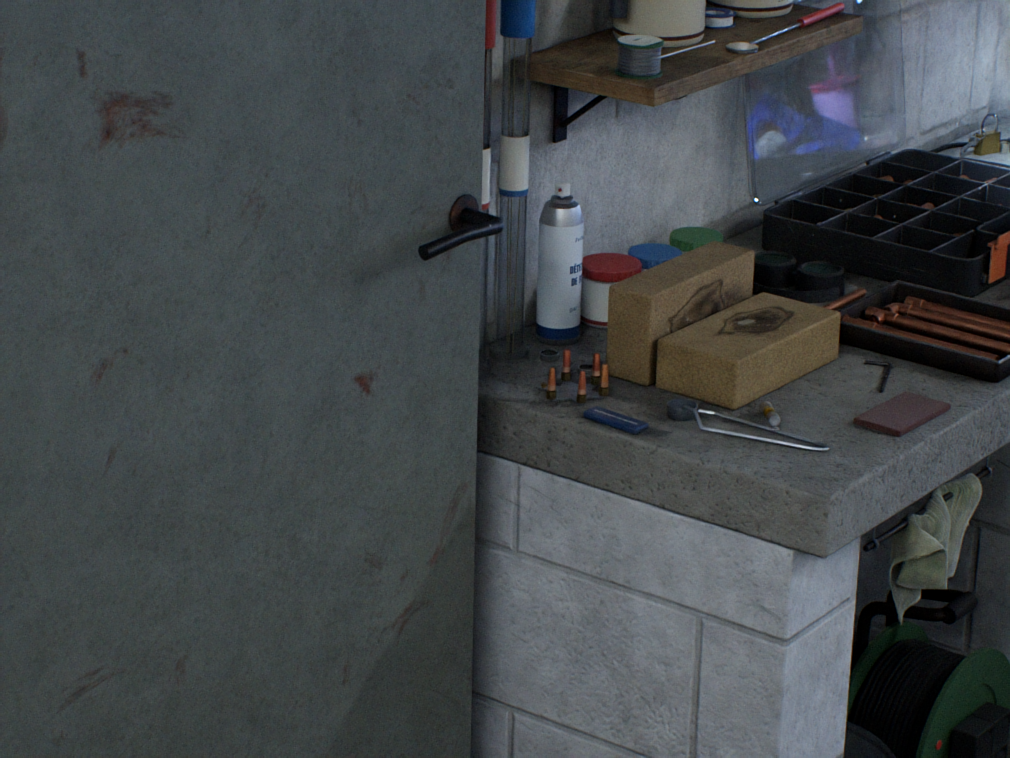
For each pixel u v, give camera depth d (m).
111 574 2.577
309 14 2.583
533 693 3.115
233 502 2.681
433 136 2.767
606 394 3.027
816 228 3.463
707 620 2.926
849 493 2.814
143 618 2.627
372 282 2.754
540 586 3.061
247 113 2.555
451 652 3.019
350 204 2.698
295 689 2.830
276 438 2.705
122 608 2.601
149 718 2.670
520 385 3.064
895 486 2.899
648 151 3.379
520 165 3.050
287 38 2.569
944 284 3.371
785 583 2.847
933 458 2.959
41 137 2.369
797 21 3.252
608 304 3.066
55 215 2.405
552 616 3.063
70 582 2.538
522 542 3.059
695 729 2.980
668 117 3.398
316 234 2.671
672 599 2.948
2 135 2.335
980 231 3.457
